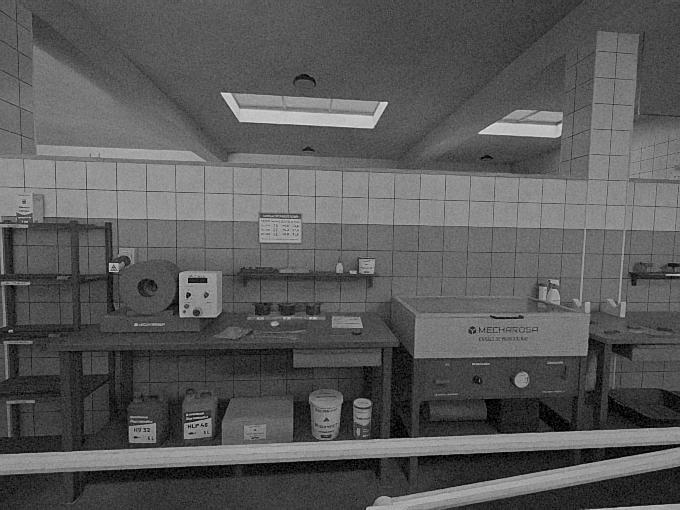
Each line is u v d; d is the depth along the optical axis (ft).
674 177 15.434
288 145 23.907
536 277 8.654
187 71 13.104
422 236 8.300
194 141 19.500
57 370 7.687
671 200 8.878
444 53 11.450
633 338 6.530
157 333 6.241
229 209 7.822
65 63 10.580
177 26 10.229
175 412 7.537
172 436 6.657
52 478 6.428
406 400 8.531
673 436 2.358
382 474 6.351
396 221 8.214
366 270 7.722
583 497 6.214
